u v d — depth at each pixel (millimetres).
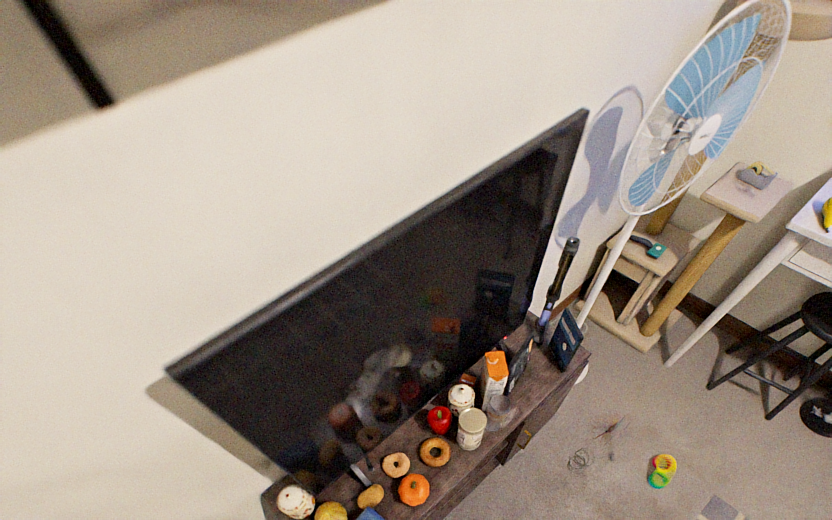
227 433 784
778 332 1700
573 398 1708
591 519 1462
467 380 1146
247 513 1064
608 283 1976
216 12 369
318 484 893
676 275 1864
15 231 372
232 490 936
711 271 1737
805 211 1112
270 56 421
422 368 872
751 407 1668
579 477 1540
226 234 516
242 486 955
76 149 364
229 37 387
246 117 443
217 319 592
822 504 1469
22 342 435
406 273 597
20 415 485
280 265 608
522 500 1502
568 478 1539
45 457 544
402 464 1011
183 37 365
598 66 843
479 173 581
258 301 624
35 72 318
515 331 1242
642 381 1741
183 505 839
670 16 911
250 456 894
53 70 323
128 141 386
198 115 411
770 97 1257
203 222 486
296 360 551
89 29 323
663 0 851
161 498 774
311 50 445
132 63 353
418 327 735
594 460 1572
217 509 945
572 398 1708
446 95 615
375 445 983
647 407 1679
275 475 1034
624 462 1565
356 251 507
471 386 1136
